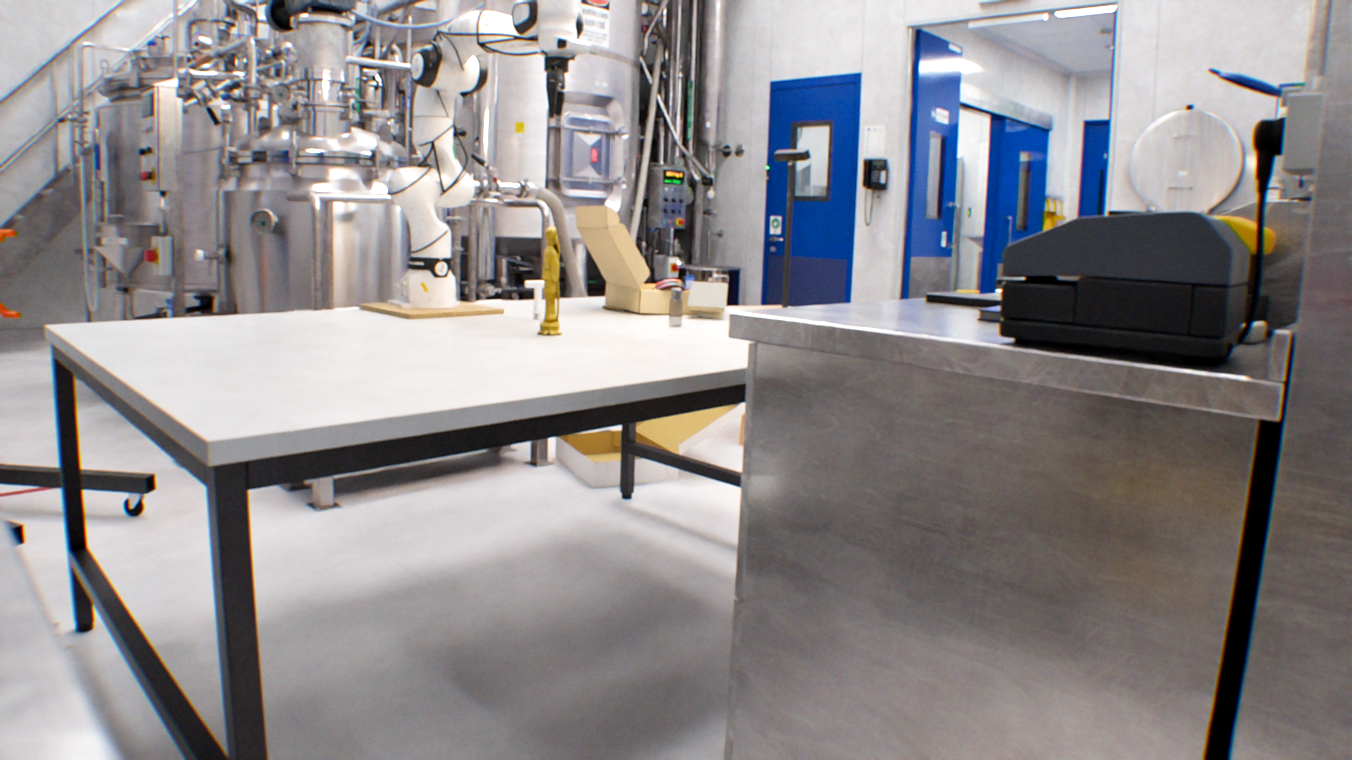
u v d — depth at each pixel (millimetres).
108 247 4039
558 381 1441
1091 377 916
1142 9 4858
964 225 10232
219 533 1007
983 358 1007
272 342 1761
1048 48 7575
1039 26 6803
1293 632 784
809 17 6580
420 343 1819
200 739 1255
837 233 6559
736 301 6958
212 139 4438
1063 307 969
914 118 6135
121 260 4117
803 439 1218
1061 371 940
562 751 1644
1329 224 744
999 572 1017
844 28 6365
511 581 2459
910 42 6027
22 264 5726
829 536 1196
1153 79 4852
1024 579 994
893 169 6173
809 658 1232
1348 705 754
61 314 6606
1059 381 942
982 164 10002
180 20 6960
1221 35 4568
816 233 6697
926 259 6451
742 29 7060
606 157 6098
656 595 2401
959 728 1064
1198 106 4689
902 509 1110
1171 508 870
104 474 2760
